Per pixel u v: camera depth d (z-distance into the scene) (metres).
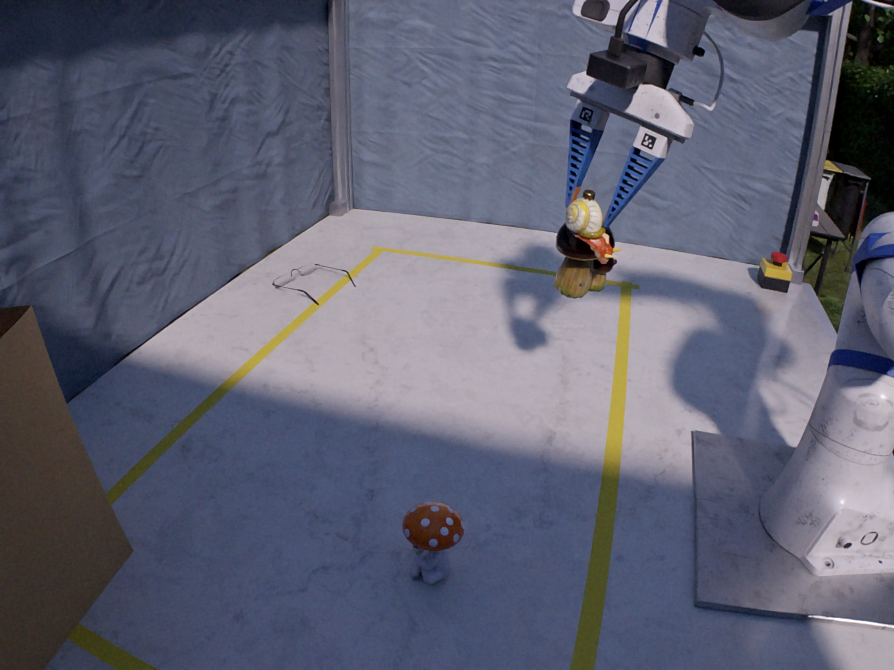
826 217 2.027
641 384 0.937
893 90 4.741
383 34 1.435
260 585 0.594
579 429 0.838
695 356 1.014
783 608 0.539
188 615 0.550
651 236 1.467
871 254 0.468
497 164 1.516
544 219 1.543
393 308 1.157
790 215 1.321
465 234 1.521
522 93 1.407
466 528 0.677
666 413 0.869
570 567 0.624
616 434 0.827
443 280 1.272
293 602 0.578
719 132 1.290
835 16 1.025
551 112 1.404
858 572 0.563
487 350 1.025
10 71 0.635
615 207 0.604
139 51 0.862
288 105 1.349
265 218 1.364
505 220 1.583
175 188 1.041
